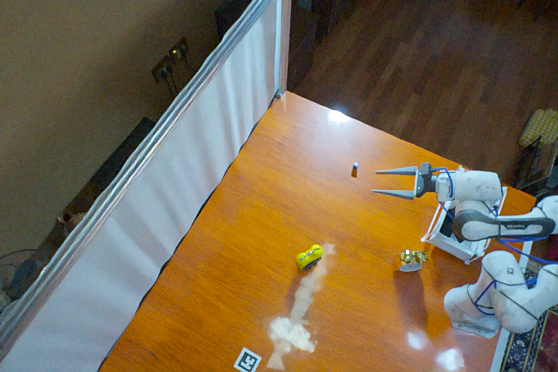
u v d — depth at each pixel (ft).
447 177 3.855
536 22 10.885
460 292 4.829
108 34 5.284
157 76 6.576
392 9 11.036
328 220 5.562
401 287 5.175
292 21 7.999
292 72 8.322
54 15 4.432
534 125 9.050
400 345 4.872
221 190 5.740
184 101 3.684
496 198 3.784
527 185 8.041
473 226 3.672
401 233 5.490
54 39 4.576
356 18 10.870
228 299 5.089
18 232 5.484
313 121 6.261
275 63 5.847
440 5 11.127
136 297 4.895
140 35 5.856
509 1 11.226
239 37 4.033
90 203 6.097
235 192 5.729
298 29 7.907
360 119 9.450
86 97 5.463
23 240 5.645
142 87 6.487
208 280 5.190
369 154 6.018
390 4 11.120
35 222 5.697
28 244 5.776
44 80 4.715
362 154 6.017
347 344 4.872
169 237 5.006
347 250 5.381
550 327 7.463
